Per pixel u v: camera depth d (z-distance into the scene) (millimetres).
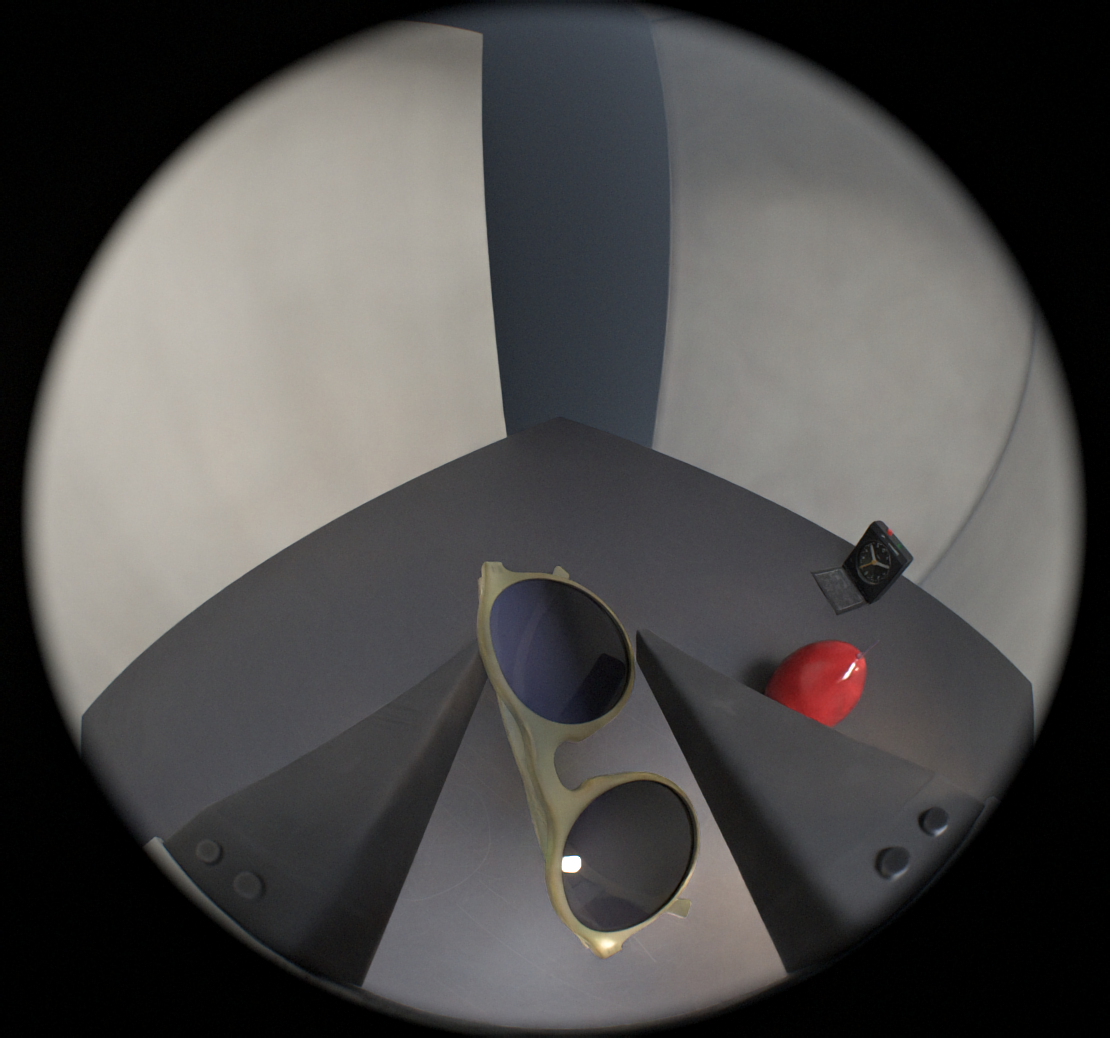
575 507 397
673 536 348
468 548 344
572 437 567
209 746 115
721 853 100
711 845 107
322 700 193
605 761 170
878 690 157
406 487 454
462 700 64
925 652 161
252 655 211
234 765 114
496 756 175
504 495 424
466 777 161
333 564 324
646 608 273
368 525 382
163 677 142
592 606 107
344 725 179
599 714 76
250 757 128
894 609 219
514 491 431
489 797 150
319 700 192
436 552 340
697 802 136
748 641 233
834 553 304
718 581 291
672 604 274
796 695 135
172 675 152
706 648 234
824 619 235
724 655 227
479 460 509
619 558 325
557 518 381
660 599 280
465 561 328
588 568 316
